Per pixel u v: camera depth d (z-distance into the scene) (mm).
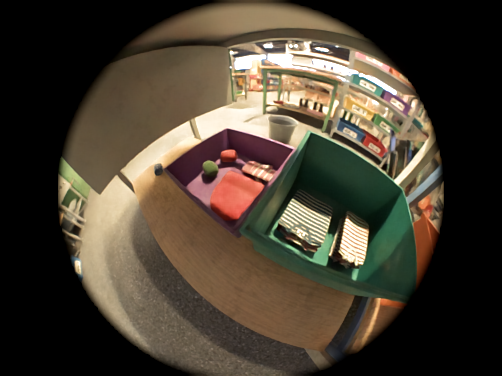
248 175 560
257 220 167
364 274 215
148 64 107
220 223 261
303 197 423
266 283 294
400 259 101
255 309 238
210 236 392
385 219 245
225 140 613
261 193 311
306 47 817
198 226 414
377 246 230
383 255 179
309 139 362
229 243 379
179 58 165
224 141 611
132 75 94
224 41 214
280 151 487
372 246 257
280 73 1318
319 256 327
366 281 185
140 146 259
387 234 204
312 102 3238
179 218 432
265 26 111
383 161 866
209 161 538
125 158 224
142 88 151
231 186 487
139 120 209
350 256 256
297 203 410
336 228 383
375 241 254
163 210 452
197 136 939
